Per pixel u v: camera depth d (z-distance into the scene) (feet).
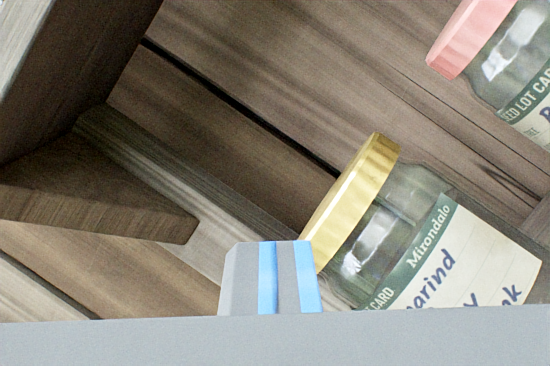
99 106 1.867
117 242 2.085
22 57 1.295
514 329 0.286
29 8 1.271
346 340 0.283
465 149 1.873
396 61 1.849
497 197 1.889
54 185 1.561
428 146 1.886
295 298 0.411
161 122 1.984
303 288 0.425
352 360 0.271
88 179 1.655
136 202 1.690
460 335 0.284
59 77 1.502
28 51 1.294
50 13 1.275
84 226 1.622
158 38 1.929
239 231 1.785
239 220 1.789
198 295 2.085
